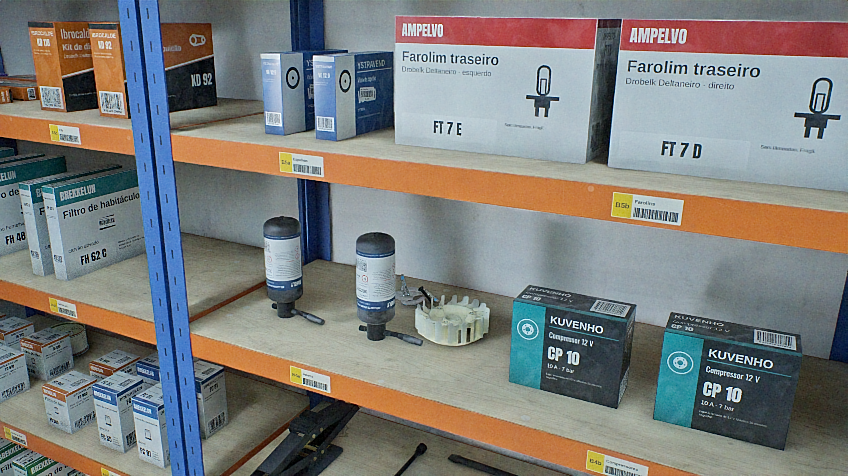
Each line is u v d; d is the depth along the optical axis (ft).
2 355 5.720
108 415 4.990
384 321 3.953
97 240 5.041
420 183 3.119
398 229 5.012
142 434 4.877
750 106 2.739
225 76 5.363
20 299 4.821
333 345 3.975
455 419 3.382
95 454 5.020
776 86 2.681
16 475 5.948
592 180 2.799
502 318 4.360
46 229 4.904
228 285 4.830
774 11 3.594
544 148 3.178
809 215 2.437
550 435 3.160
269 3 5.000
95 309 4.461
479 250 4.756
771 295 3.972
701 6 3.741
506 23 3.107
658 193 2.654
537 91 3.123
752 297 4.022
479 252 4.760
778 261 3.906
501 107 3.223
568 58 3.020
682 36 2.781
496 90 3.212
